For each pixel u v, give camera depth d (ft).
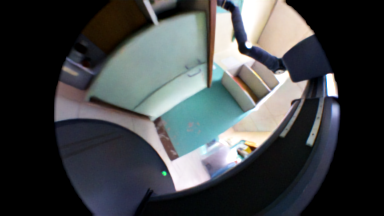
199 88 2.564
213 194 0.299
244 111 2.280
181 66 1.359
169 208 0.276
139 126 1.855
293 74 0.537
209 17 0.579
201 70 1.658
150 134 2.170
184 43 0.923
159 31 0.580
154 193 0.475
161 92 1.717
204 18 0.612
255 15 1.267
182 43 0.909
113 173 0.306
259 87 2.007
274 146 0.324
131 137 0.726
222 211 0.182
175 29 0.650
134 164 0.558
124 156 0.504
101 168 0.238
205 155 5.967
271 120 5.942
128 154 0.562
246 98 1.854
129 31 0.837
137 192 0.374
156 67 1.071
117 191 0.238
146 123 2.261
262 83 1.802
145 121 2.260
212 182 0.390
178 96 2.312
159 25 0.510
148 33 0.531
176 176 1.992
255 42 3.122
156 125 2.677
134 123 1.708
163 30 0.593
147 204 0.324
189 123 2.520
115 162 0.380
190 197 0.333
